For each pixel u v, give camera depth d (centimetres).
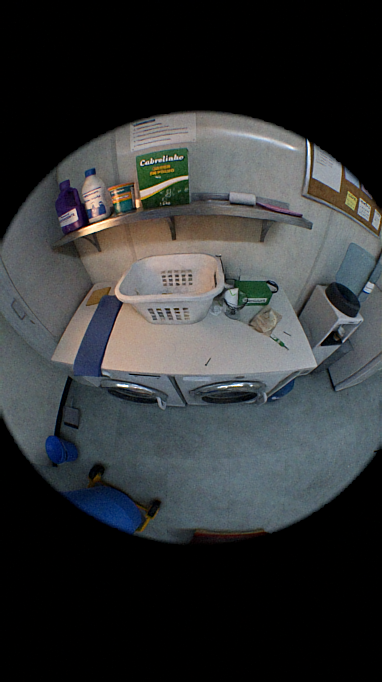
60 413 104.2
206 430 110.7
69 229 45.8
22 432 44.5
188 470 88.7
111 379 76.2
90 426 105.5
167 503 67.2
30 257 36.7
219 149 35.5
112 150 29.1
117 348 59.2
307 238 65.9
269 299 69.9
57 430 91.4
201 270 71.9
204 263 69.2
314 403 115.1
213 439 105.6
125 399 97.7
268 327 63.0
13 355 59.7
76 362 53.0
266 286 71.0
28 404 65.6
